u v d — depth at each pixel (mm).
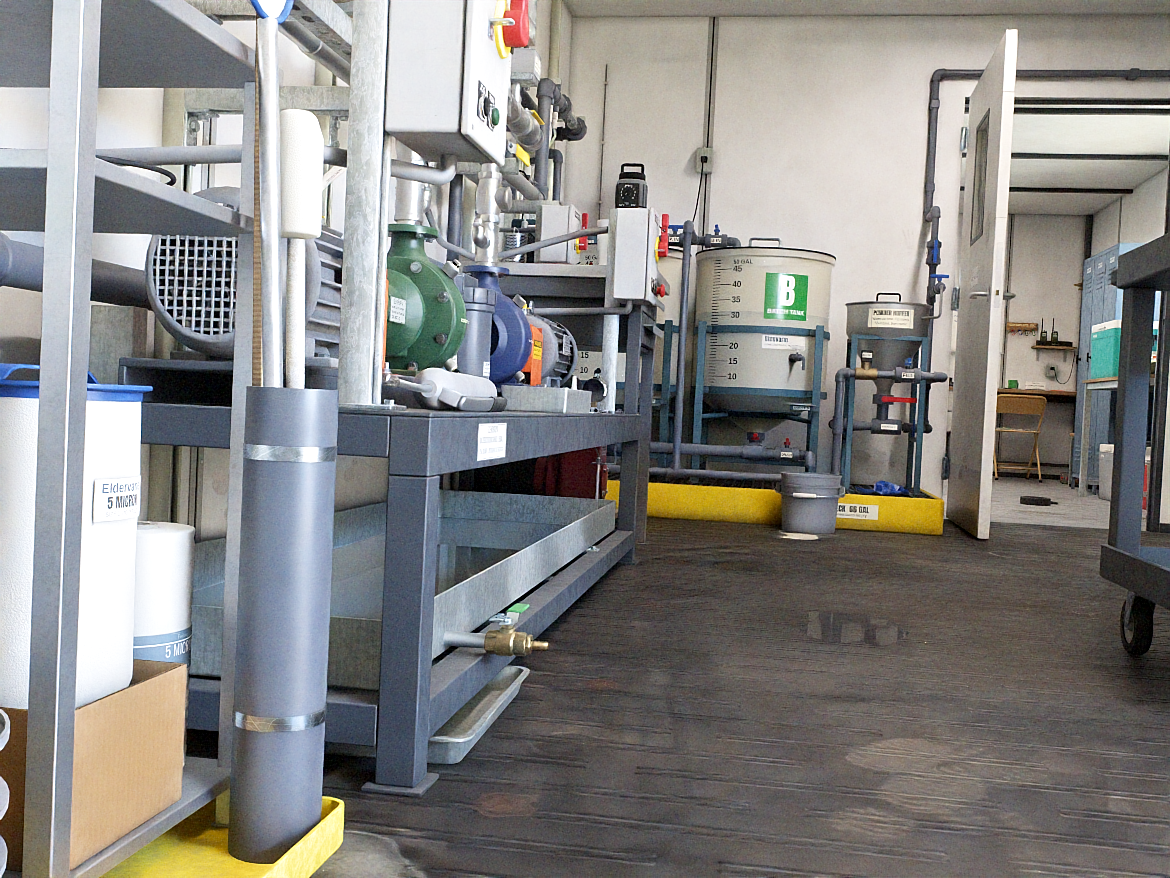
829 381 5614
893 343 4972
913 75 5524
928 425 5089
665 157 5719
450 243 3636
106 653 971
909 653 2289
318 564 1104
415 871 1119
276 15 1105
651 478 5253
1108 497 7626
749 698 1864
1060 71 5360
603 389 3034
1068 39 5410
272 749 1088
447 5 1330
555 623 2424
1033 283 10500
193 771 1157
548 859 1164
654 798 1362
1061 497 7792
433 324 2069
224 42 1052
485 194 2674
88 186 866
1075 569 3802
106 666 971
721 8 5546
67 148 851
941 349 5527
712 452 4945
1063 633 2597
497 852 1176
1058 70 5364
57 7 850
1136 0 5186
